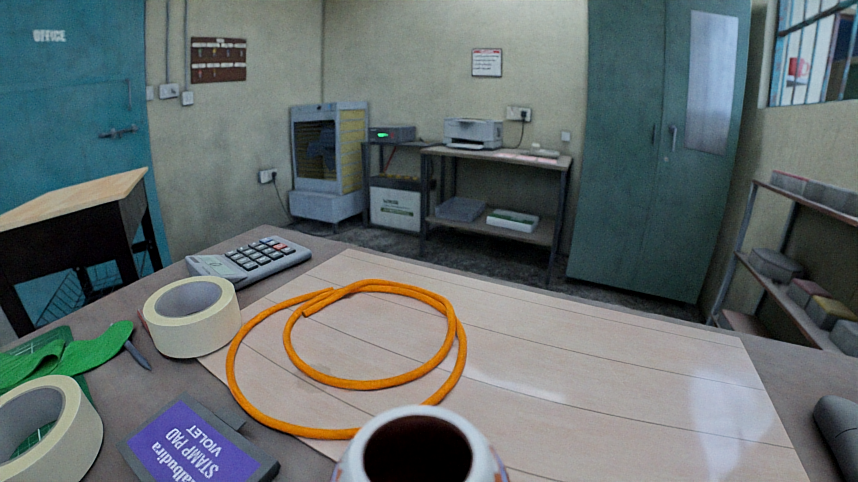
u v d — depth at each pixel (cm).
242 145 230.4
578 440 20.4
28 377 18.9
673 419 20.3
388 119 269.9
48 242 44.1
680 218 148.3
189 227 203.8
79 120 110.5
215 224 224.3
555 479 17.6
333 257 49.7
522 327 34.2
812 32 94.5
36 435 14.6
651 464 17.1
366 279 40.4
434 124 253.2
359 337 32.7
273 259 45.3
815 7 88.4
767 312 88.7
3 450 11.8
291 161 280.9
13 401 13.5
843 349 38.7
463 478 17.7
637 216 161.4
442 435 16.8
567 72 192.5
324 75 282.7
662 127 137.6
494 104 225.9
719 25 100.8
